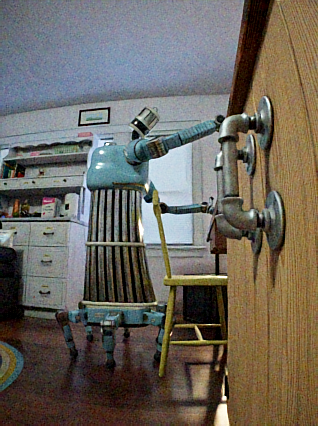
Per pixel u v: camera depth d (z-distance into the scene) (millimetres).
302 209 200
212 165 2885
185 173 2915
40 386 886
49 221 2284
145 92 3050
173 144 1157
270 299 290
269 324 296
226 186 280
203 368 1161
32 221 2282
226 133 287
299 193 205
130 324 1309
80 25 2036
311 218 183
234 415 509
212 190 2826
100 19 1989
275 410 239
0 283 1847
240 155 383
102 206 1459
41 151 3034
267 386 281
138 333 1806
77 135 3131
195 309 2113
